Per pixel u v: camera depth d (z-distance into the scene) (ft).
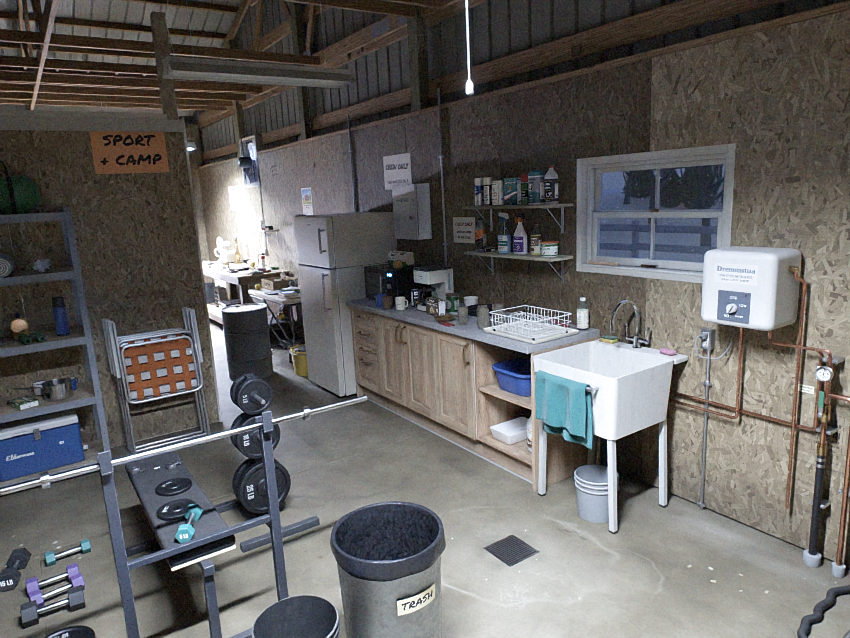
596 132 11.690
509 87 13.442
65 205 13.947
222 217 33.065
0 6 23.874
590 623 8.284
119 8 25.548
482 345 13.012
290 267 25.929
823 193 8.611
